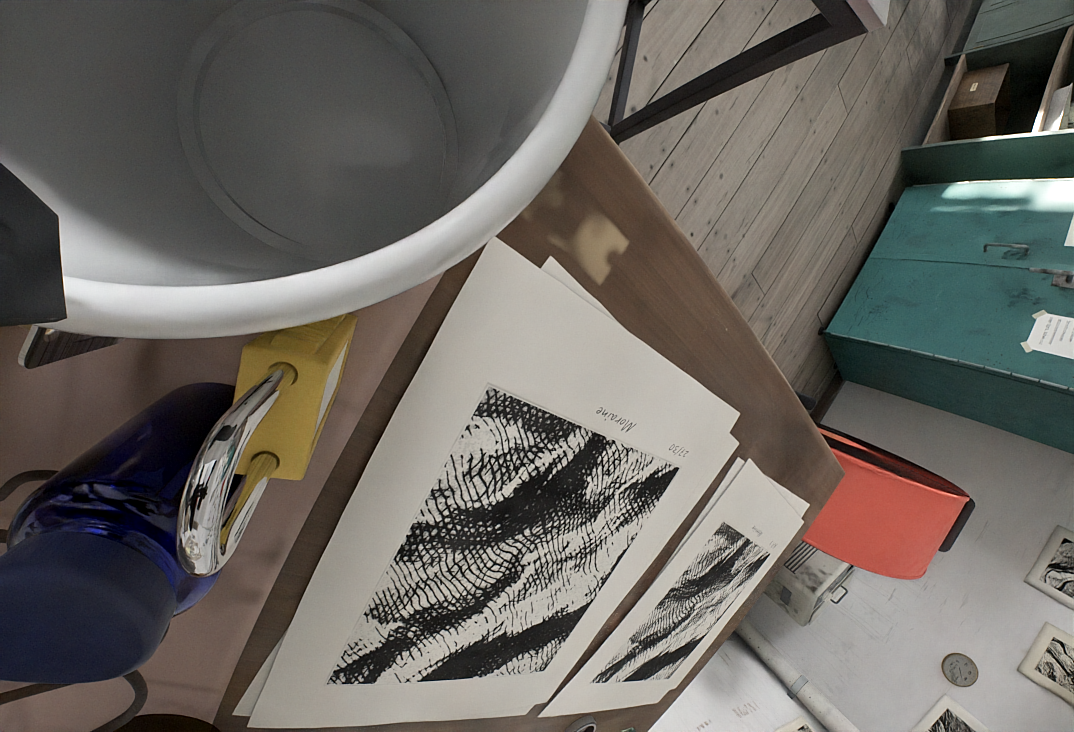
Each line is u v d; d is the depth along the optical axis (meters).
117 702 0.140
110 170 0.057
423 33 0.105
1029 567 0.869
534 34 0.058
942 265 1.146
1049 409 0.837
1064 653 0.704
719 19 0.811
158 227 0.060
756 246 1.130
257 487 0.071
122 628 0.055
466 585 0.221
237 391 0.075
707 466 0.302
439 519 0.196
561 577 0.262
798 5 0.905
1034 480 0.961
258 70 0.099
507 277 0.169
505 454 0.202
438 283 0.159
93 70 0.054
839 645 1.179
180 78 0.086
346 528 0.172
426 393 0.169
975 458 1.136
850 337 1.304
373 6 0.102
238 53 0.094
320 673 0.192
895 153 1.381
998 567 0.938
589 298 0.196
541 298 0.181
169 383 0.122
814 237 1.268
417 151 0.129
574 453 0.226
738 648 1.329
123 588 0.056
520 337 0.183
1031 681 0.728
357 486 0.168
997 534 0.983
